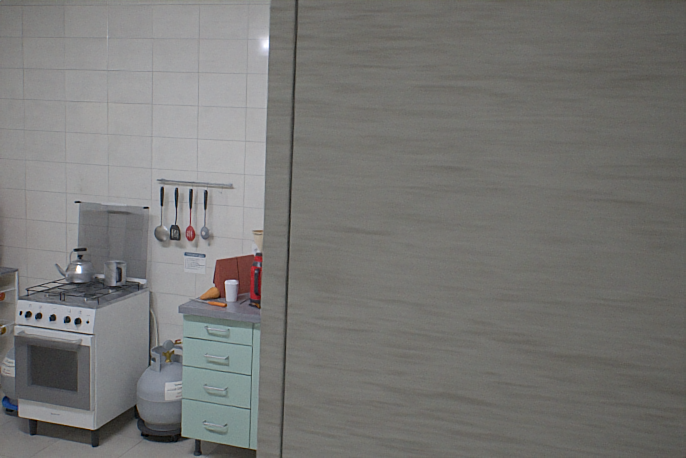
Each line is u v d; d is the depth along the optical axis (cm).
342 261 38.7
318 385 40.0
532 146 35.1
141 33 423.3
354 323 38.9
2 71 455.2
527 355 36.4
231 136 414.4
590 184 34.5
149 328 446.5
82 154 445.4
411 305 37.9
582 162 34.5
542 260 35.6
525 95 34.9
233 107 412.1
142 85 427.3
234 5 404.0
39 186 457.6
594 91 34.0
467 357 37.3
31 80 449.7
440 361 37.8
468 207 36.4
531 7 34.3
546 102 34.6
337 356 39.5
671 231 33.7
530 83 34.8
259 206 414.5
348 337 39.1
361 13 36.8
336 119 37.8
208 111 416.7
